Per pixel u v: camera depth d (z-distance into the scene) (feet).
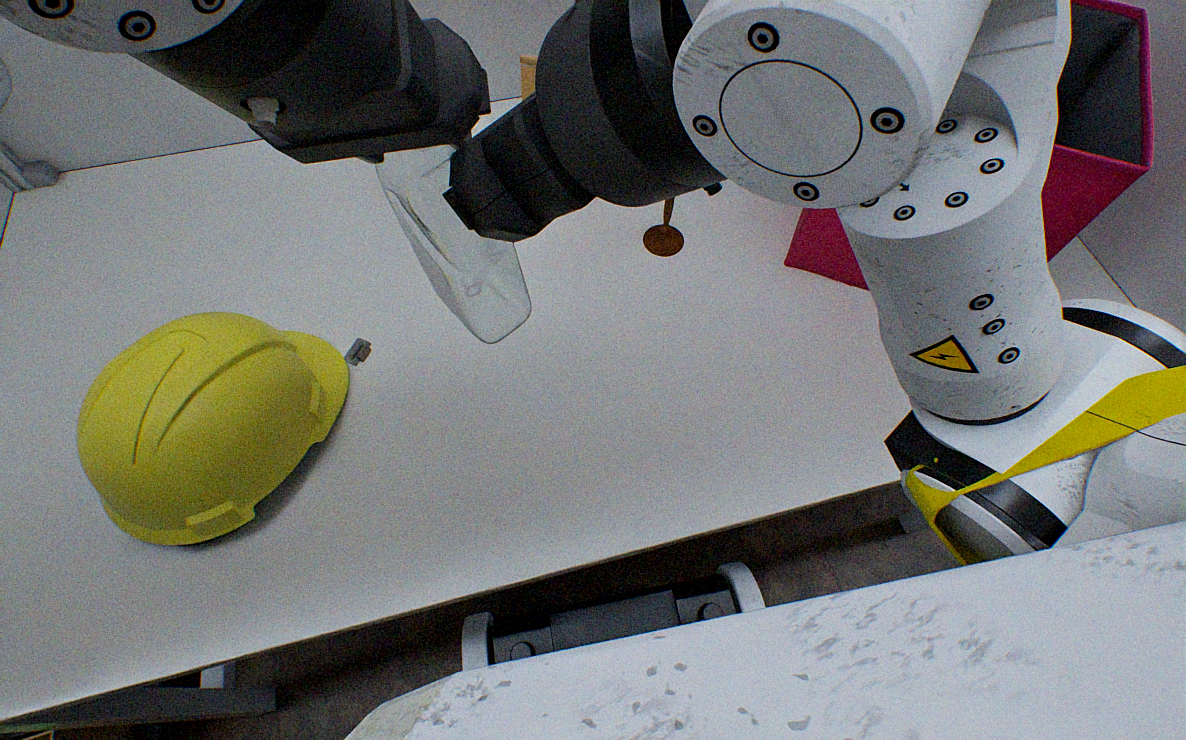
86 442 1.847
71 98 2.757
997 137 0.686
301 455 2.220
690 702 0.220
